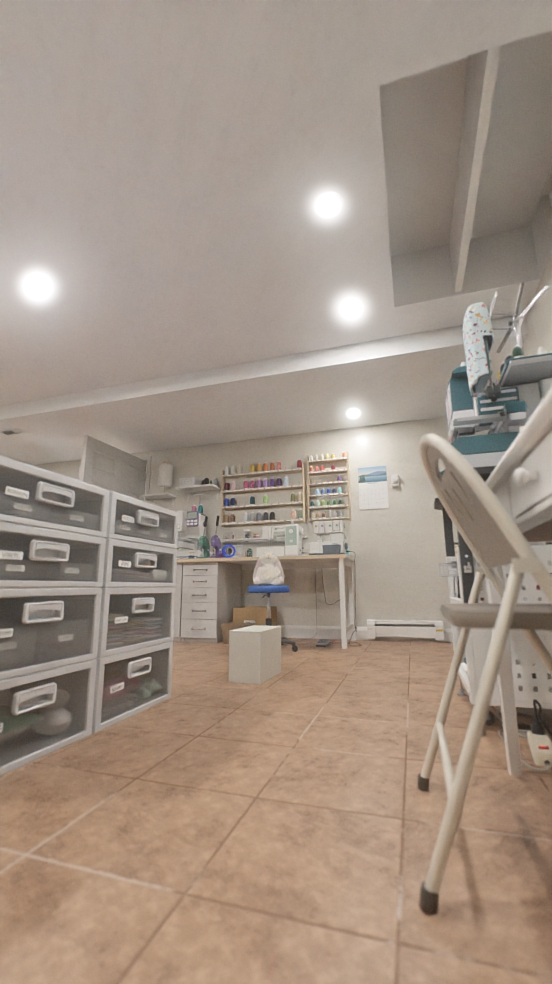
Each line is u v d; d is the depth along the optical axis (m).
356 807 0.936
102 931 0.597
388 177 2.036
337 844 0.801
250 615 3.876
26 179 1.669
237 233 1.940
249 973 0.531
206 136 1.516
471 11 1.179
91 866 0.739
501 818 0.885
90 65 1.301
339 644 3.589
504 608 0.678
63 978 0.523
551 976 0.522
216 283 2.262
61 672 1.309
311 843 0.805
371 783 1.051
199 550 4.157
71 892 0.675
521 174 2.019
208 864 0.746
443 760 0.811
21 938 0.584
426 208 2.206
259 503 4.485
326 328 2.665
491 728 1.447
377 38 1.241
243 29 1.219
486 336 1.446
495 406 1.738
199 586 3.849
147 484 4.951
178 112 1.437
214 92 1.378
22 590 1.199
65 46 1.253
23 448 4.916
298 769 1.136
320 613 4.066
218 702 1.804
